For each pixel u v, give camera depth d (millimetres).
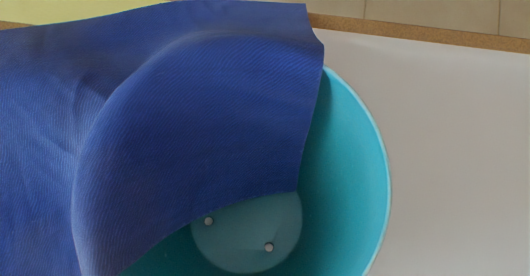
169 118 380
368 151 388
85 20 515
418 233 468
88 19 516
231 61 378
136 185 371
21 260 468
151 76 372
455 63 505
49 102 452
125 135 367
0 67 458
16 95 453
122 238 359
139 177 373
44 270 465
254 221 468
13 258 468
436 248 465
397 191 477
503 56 506
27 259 468
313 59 375
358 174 409
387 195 353
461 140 487
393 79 502
